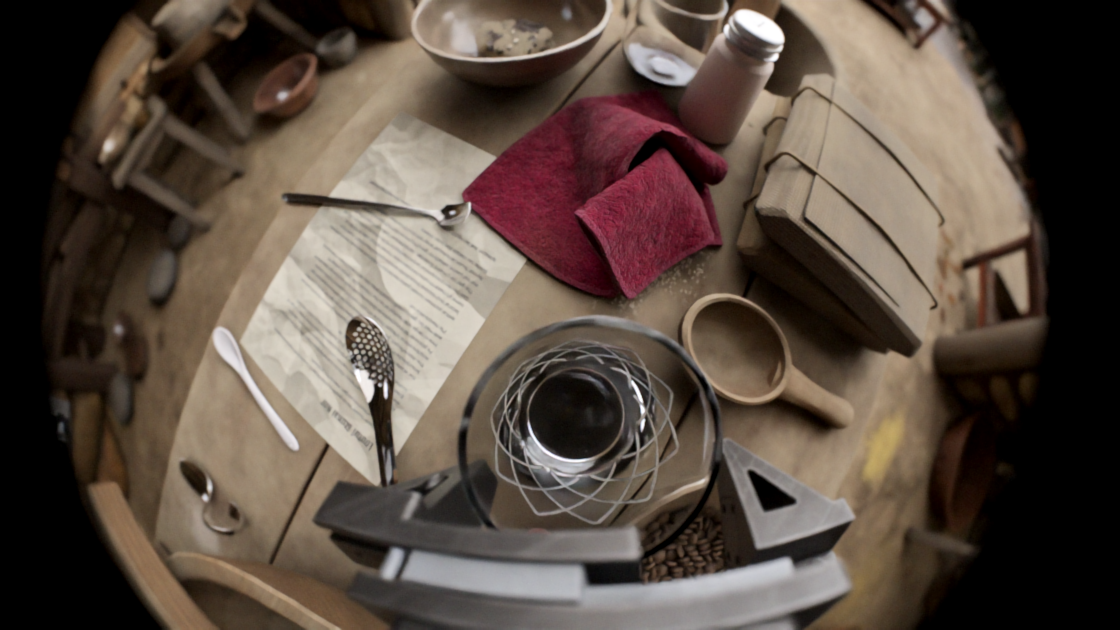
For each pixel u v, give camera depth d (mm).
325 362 221
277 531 192
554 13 255
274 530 192
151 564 77
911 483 662
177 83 845
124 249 948
